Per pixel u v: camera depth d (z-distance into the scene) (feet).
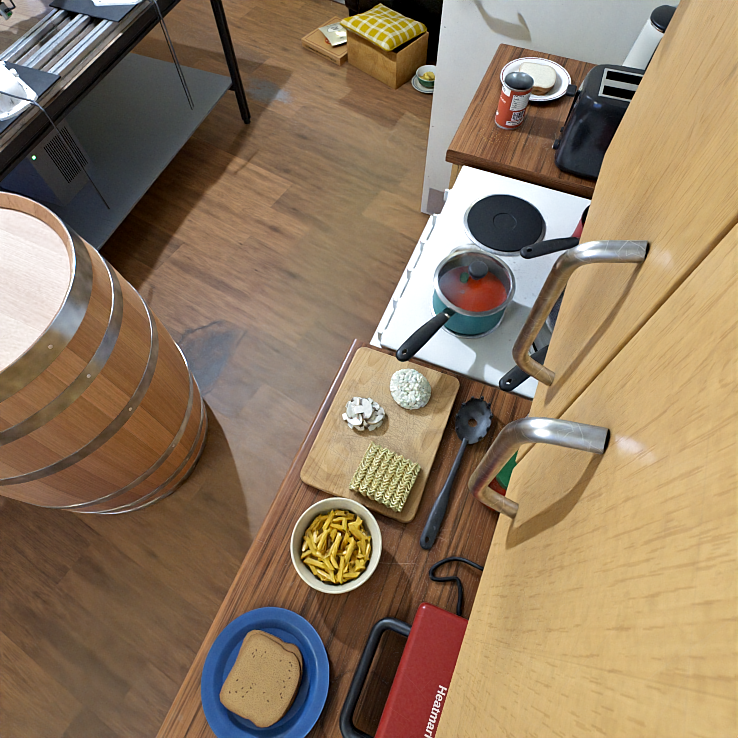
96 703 4.985
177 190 8.151
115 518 5.799
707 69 0.731
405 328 3.499
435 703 2.212
